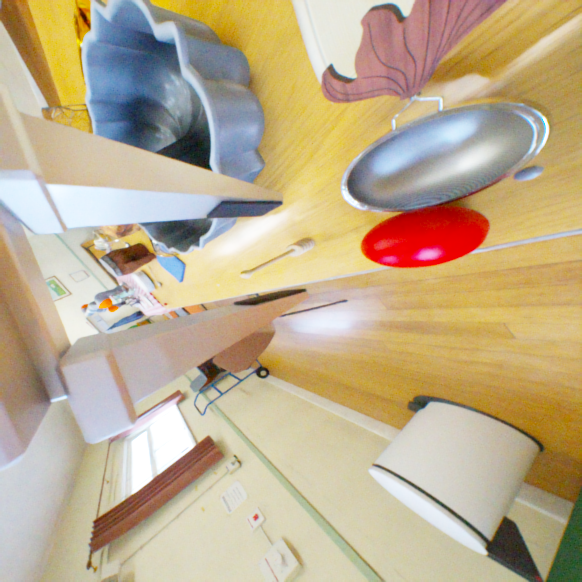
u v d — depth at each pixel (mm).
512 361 664
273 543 1146
